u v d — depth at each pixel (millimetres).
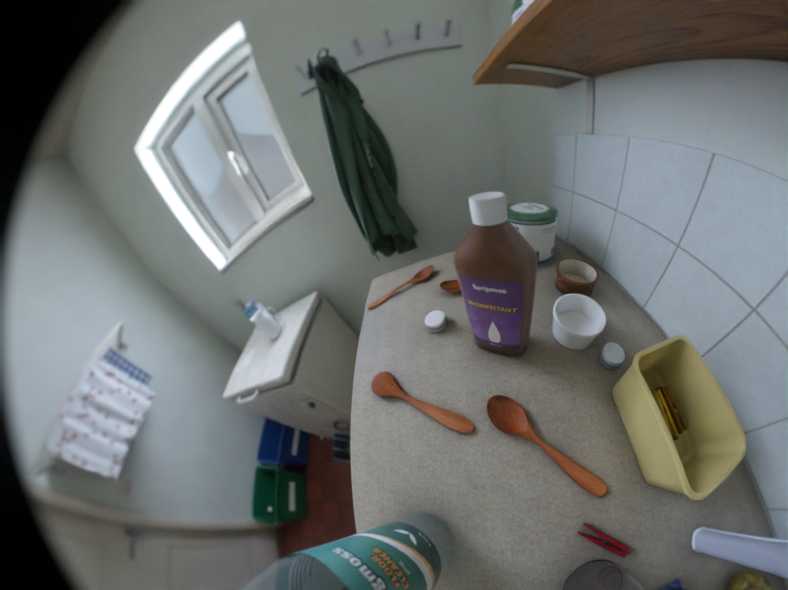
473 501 170
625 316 296
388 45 174
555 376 257
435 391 274
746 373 96
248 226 500
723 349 134
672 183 142
